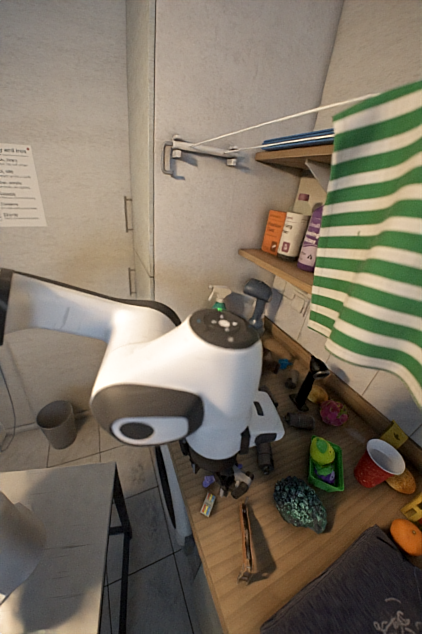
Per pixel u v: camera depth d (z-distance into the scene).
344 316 0.218
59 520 0.537
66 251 1.004
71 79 0.735
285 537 0.426
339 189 0.217
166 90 0.539
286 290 0.951
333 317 0.268
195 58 0.526
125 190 0.977
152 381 0.194
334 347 0.226
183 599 0.857
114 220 1.020
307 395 0.682
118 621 0.787
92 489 0.605
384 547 0.377
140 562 0.944
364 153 0.196
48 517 0.539
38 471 0.626
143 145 0.638
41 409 1.280
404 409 0.584
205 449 0.257
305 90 0.661
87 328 0.280
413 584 0.333
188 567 0.879
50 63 0.694
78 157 0.855
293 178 0.799
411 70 0.475
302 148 0.538
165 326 0.272
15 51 0.648
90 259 1.062
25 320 0.243
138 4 0.527
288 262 0.750
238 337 0.194
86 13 0.664
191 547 0.679
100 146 0.864
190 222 0.735
